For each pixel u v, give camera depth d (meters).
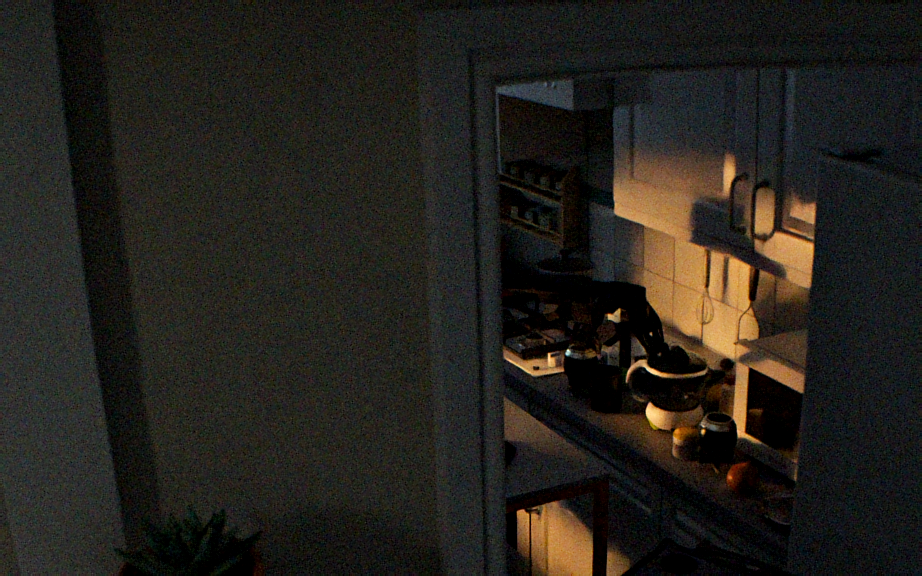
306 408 0.933
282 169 0.839
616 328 2.748
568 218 3.893
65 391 0.808
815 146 2.448
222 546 0.814
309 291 0.891
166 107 0.781
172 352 0.863
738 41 0.946
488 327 0.957
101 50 0.743
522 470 2.763
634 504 3.007
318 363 0.921
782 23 0.949
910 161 1.947
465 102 0.860
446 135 0.866
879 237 1.926
